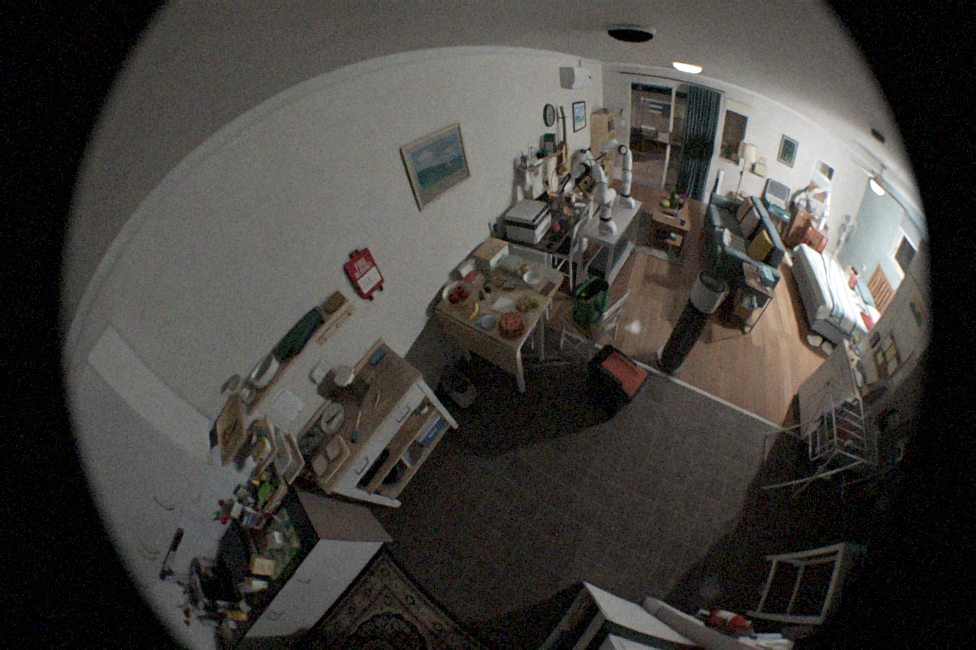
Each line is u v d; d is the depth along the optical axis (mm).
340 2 255
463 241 2042
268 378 881
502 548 1380
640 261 3000
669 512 1259
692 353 2029
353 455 1141
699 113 2767
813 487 691
